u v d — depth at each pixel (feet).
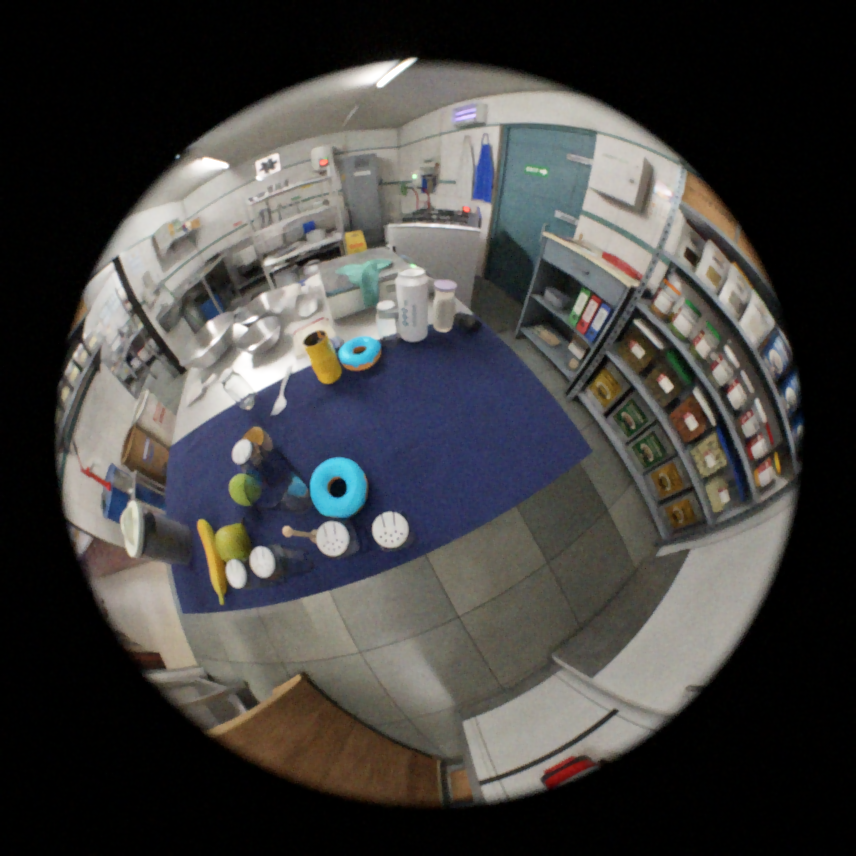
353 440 1.309
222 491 1.108
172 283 3.923
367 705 1.932
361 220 8.862
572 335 5.420
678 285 1.907
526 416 1.404
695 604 0.866
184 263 4.399
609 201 2.028
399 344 1.704
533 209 4.128
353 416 1.387
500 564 3.357
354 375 1.549
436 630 2.822
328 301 1.655
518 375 1.572
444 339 1.738
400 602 3.054
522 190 3.864
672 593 1.505
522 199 4.142
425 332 1.672
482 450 1.289
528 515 3.750
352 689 2.110
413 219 4.012
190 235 3.911
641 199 1.252
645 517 3.534
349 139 4.297
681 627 0.789
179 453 1.212
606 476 4.060
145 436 2.643
